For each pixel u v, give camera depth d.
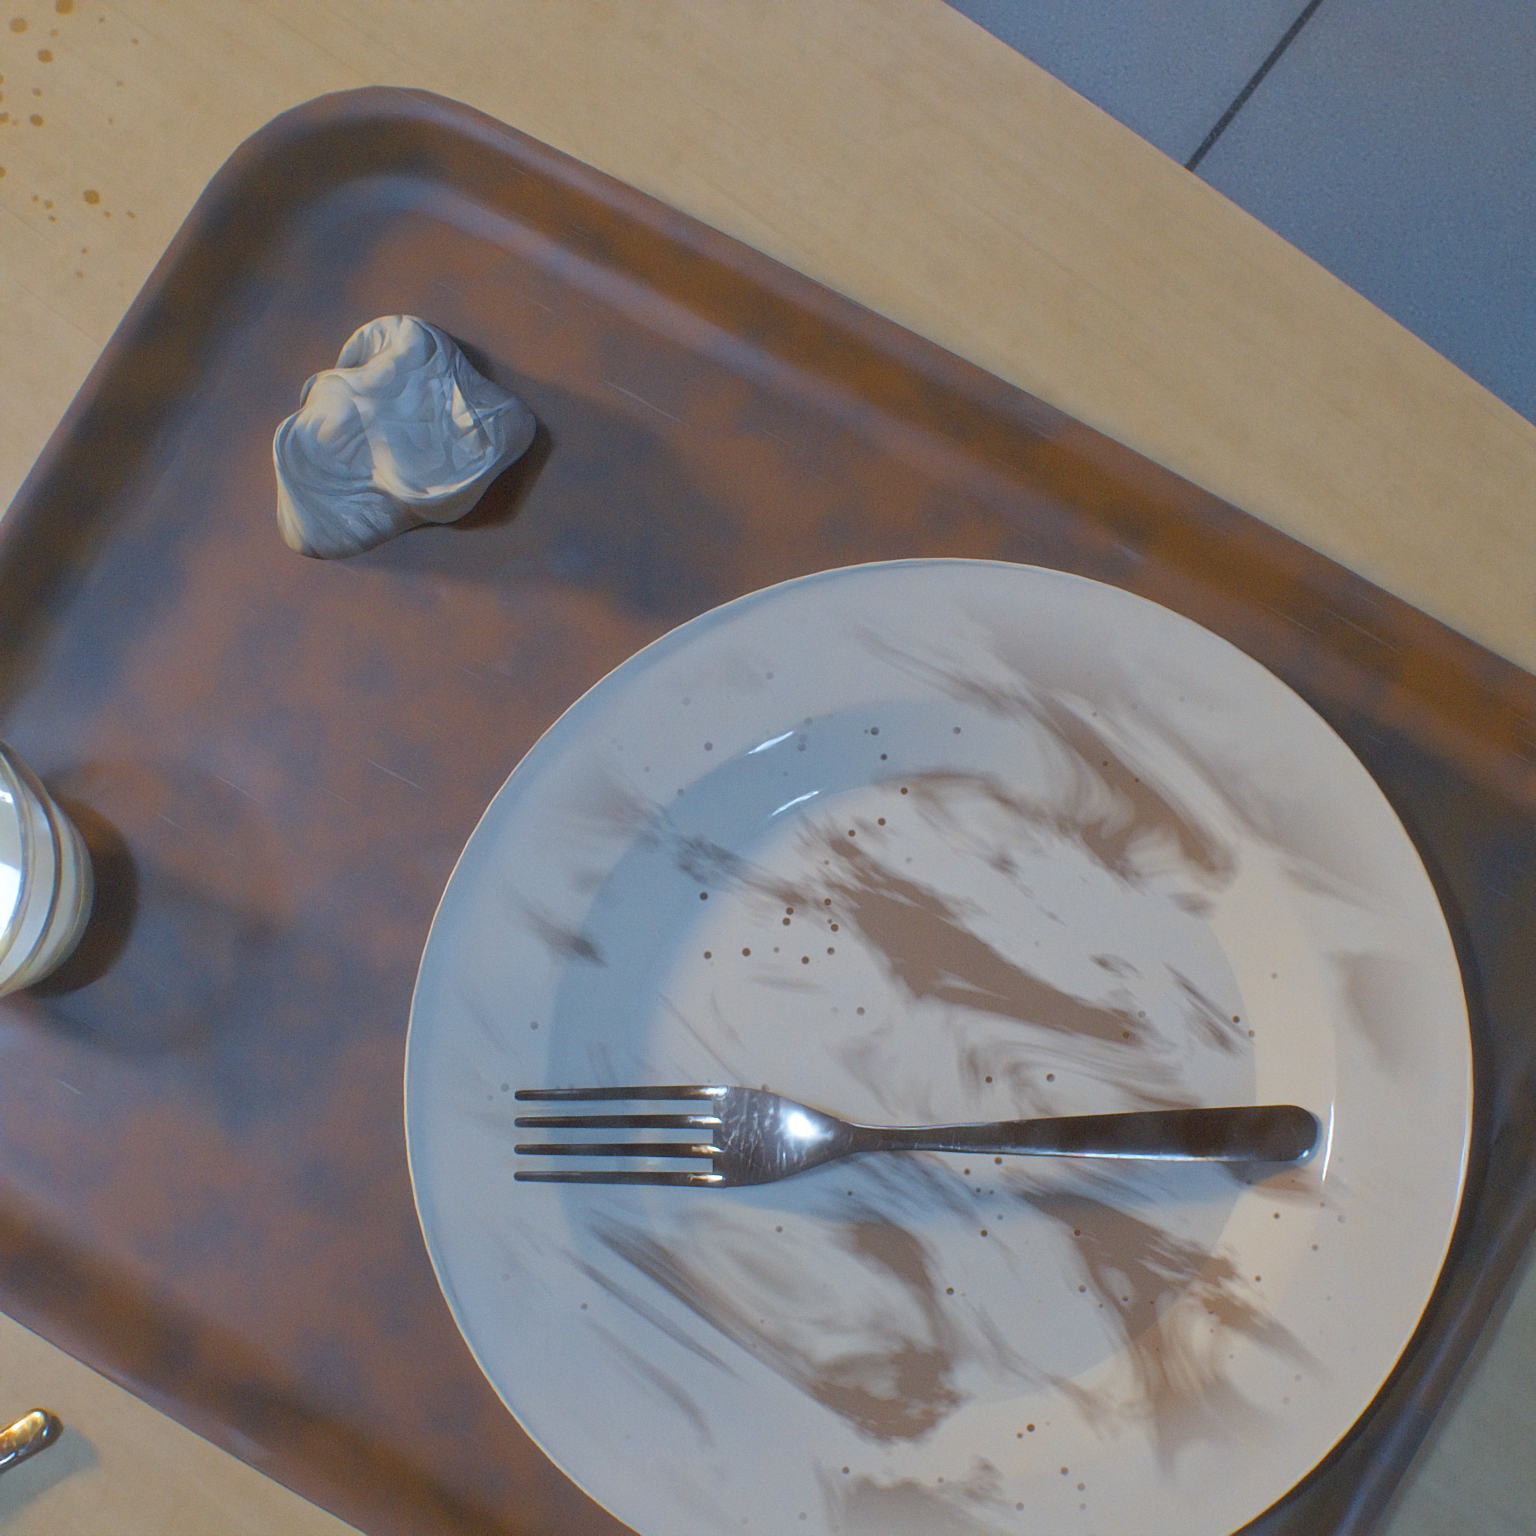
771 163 0.583
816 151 0.583
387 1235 0.540
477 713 0.557
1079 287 0.578
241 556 0.563
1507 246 1.351
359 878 0.552
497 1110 0.526
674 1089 0.536
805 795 0.546
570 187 0.561
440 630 0.560
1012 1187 0.534
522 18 0.589
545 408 0.568
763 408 0.568
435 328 0.550
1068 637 0.540
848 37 0.588
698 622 0.537
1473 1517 0.534
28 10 0.590
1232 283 0.578
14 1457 0.533
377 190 0.576
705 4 0.589
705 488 0.565
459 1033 0.526
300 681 0.559
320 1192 0.542
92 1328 0.524
